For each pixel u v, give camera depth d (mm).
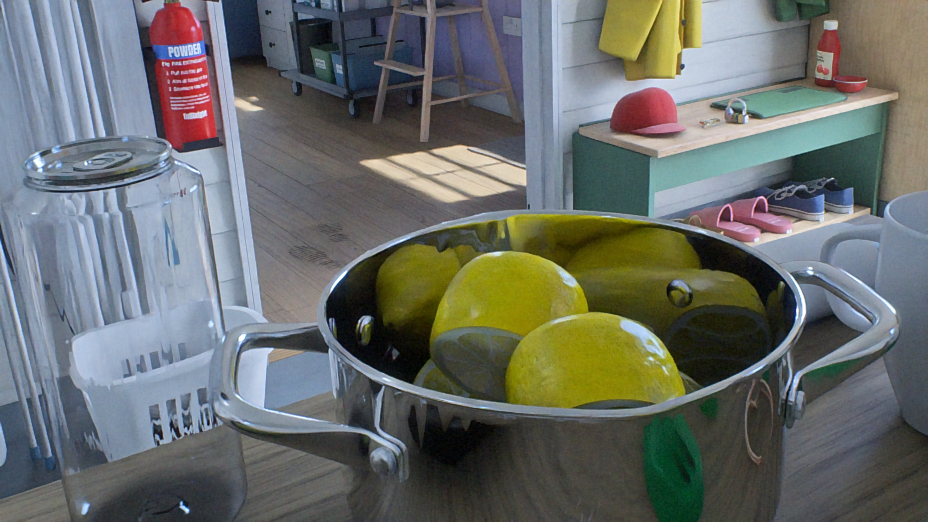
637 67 2884
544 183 2936
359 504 373
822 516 417
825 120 2974
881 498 427
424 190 3876
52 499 454
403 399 327
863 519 414
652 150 2603
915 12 2990
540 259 379
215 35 2235
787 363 349
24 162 372
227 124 2309
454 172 4087
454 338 374
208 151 2320
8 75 1993
